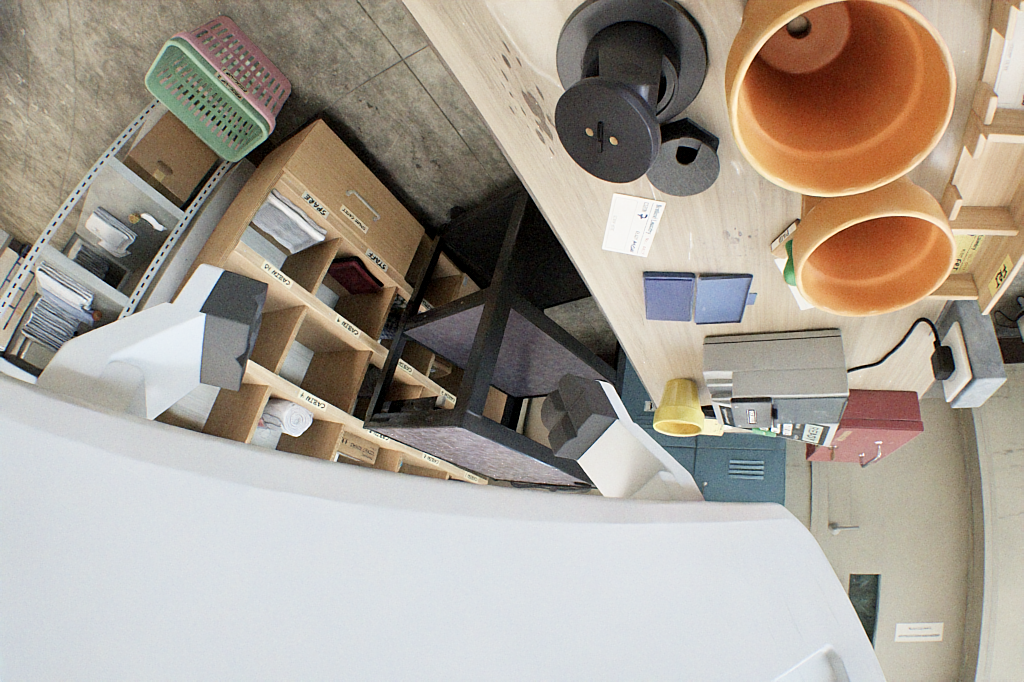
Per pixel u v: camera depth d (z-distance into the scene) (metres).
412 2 0.304
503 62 0.344
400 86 1.353
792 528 0.089
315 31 1.184
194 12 1.115
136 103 1.552
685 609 0.054
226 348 0.069
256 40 1.228
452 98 1.364
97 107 1.584
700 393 0.864
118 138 1.219
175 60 1.175
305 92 1.431
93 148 1.906
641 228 0.492
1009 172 0.235
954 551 1.317
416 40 1.178
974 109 0.212
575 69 0.323
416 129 1.521
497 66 0.349
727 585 0.063
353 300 1.929
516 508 0.056
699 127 0.340
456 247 1.835
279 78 1.340
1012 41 0.147
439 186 1.784
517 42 0.323
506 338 1.425
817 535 1.648
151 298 1.285
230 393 1.419
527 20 0.303
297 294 1.373
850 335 0.550
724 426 0.922
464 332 1.462
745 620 0.058
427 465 1.995
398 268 1.777
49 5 0.982
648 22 0.269
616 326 0.709
